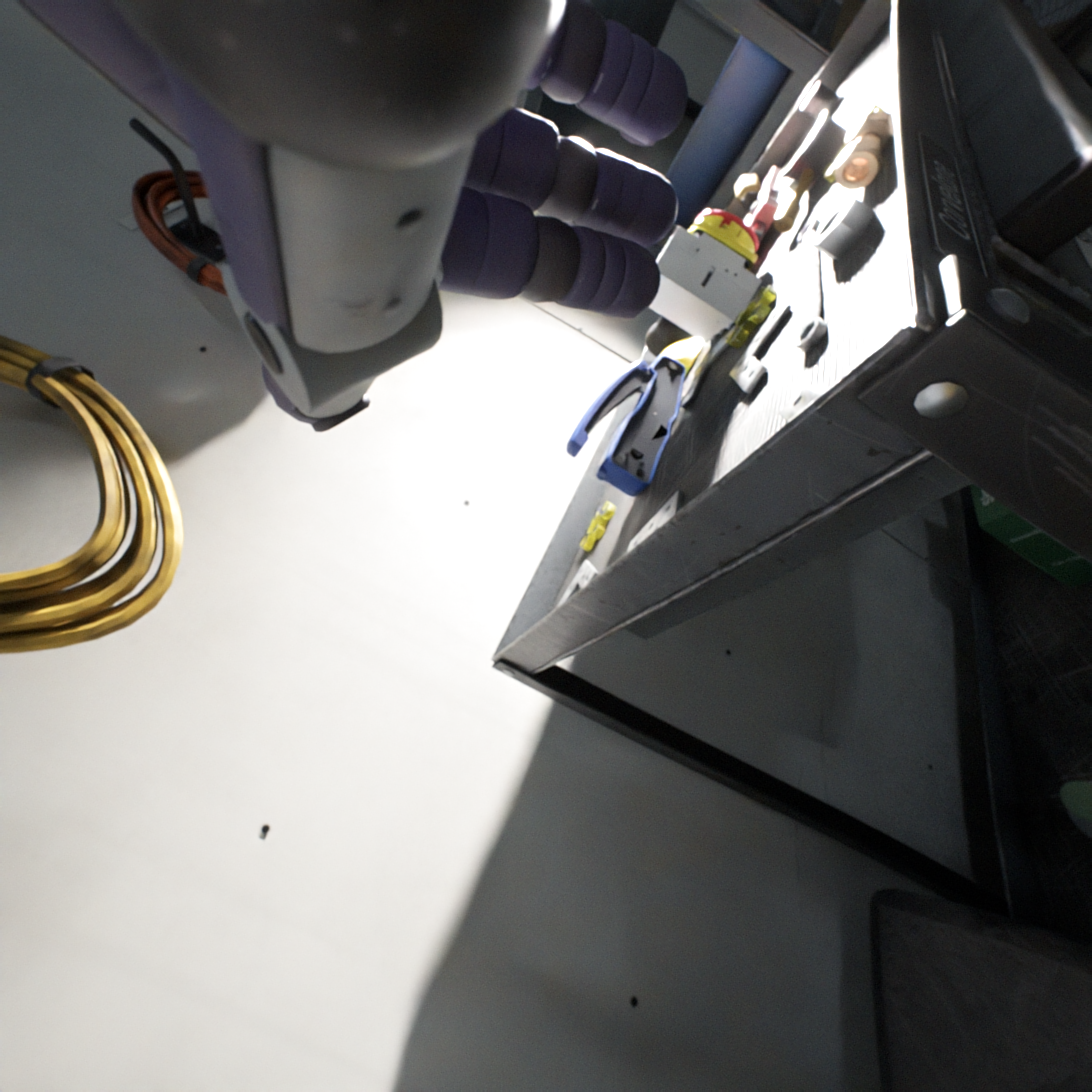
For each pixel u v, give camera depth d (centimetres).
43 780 38.4
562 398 75.9
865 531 29.4
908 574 86.6
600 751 55.1
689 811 55.2
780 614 72.1
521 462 68.4
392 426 64.3
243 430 57.3
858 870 58.6
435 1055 38.9
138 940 36.3
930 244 13.8
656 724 51.3
